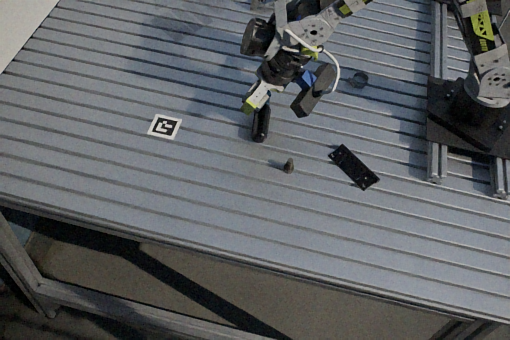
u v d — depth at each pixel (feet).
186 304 5.110
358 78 3.672
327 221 2.933
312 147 3.253
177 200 2.943
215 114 3.356
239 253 2.776
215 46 3.756
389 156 3.259
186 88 3.477
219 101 3.428
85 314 4.963
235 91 3.495
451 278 2.775
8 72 3.458
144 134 3.220
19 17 3.479
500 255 2.904
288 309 5.162
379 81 3.671
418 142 3.350
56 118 3.232
